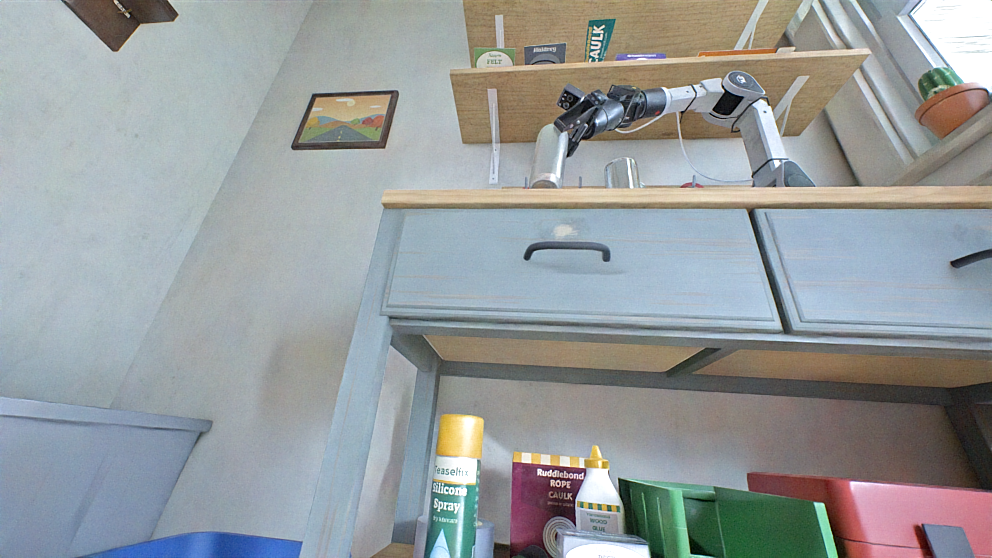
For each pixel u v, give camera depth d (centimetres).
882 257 40.7
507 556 56.7
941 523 36.1
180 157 96.2
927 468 61.2
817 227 43.1
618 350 56.2
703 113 83.9
